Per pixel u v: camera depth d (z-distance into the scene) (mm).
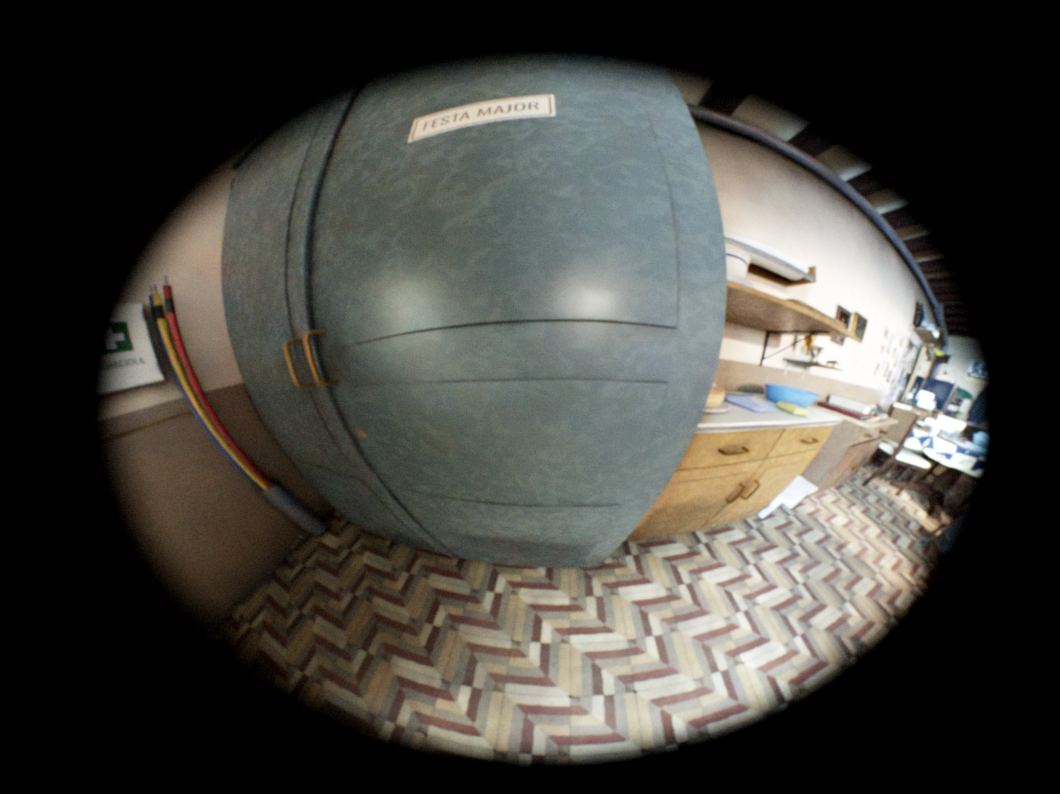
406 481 306
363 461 278
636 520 325
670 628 248
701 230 101
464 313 164
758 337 557
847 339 415
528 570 567
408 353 189
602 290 147
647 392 192
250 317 144
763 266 354
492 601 415
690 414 205
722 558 472
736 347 597
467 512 331
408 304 158
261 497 338
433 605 361
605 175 78
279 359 191
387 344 184
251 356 187
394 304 158
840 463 400
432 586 442
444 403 213
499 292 153
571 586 487
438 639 232
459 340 181
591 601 414
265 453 409
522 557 466
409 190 84
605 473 251
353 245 115
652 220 103
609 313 157
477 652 209
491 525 352
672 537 661
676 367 180
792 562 297
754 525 580
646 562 556
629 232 114
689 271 128
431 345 184
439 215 108
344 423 244
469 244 128
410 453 260
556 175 83
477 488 291
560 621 340
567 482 263
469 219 113
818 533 348
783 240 289
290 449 335
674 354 173
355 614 228
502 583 499
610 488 273
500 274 144
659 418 210
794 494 504
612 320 160
